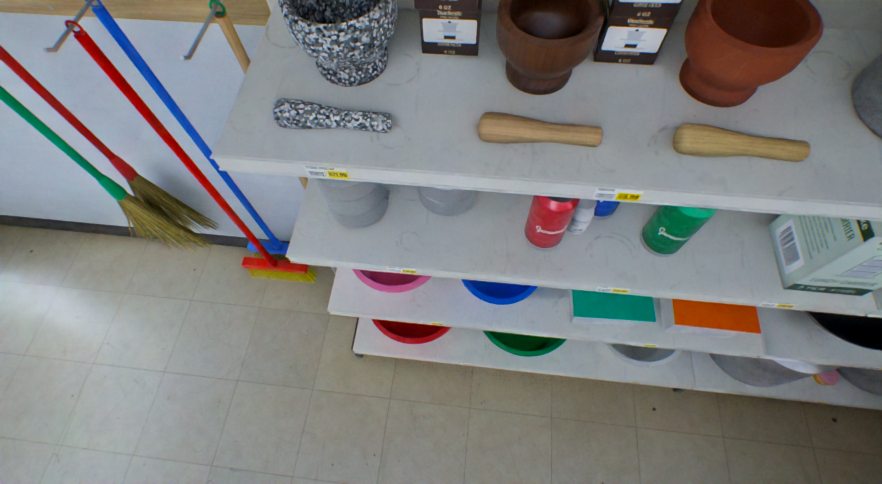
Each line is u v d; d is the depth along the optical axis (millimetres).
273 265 1752
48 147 1512
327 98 736
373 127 680
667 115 697
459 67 758
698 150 635
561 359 1638
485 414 1703
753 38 692
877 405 1534
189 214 1601
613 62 749
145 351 1855
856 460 1593
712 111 698
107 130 1387
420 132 698
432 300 1334
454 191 940
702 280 944
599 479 1593
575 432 1664
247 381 1787
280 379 1786
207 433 1704
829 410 1670
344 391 1757
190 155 1456
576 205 845
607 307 1176
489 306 1320
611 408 1698
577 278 955
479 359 1648
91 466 1664
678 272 954
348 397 1747
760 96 708
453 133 695
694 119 692
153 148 1445
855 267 817
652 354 1624
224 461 1658
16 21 1049
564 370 1620
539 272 964
